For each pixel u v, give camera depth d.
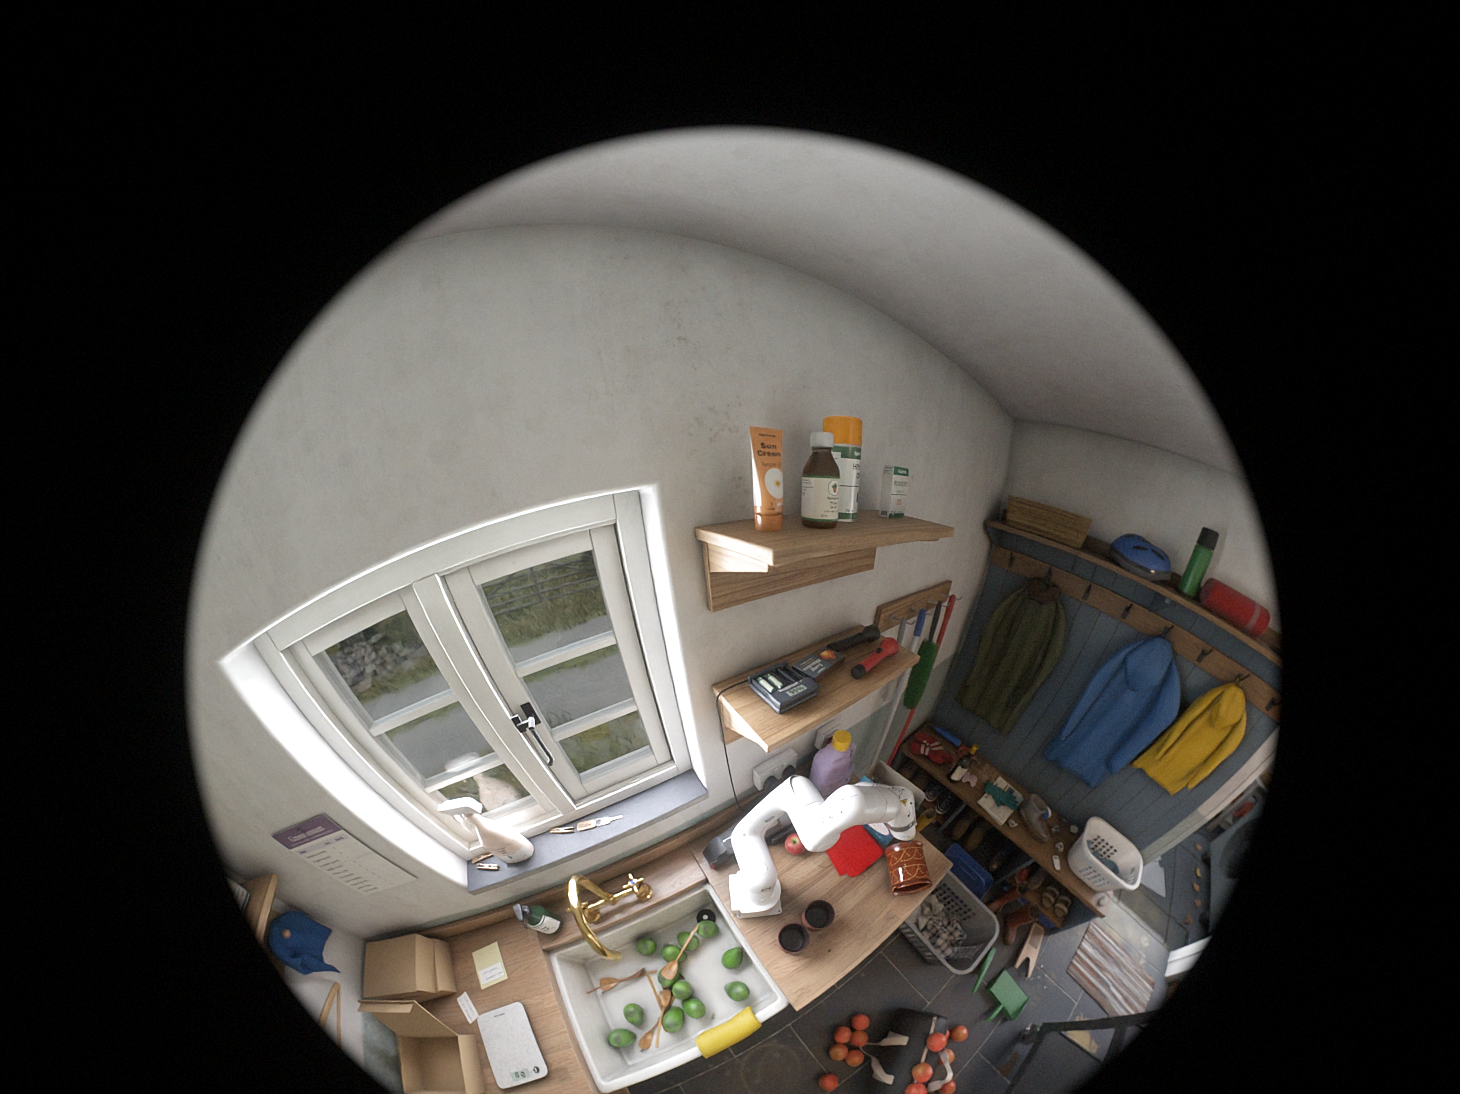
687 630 0.543
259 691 0.161
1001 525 0.930
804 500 0.393
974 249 0.122
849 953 0.599
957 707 1.650
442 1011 0.354
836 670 0.657
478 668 0.439
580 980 0.629
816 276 0.274
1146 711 0.642
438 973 0.411
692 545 0.466
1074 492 0.736
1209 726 0.380
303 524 0.143
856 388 0.442
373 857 0.345
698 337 0.289
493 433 0.244
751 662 0.670
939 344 0.430
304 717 0.250
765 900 0.680
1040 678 1.041
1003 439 0.819
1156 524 0.481
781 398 0.396
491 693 0.472
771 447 0.340
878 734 1.402
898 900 0.697
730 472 0.431
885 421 0.516
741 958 0.739
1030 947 0.866
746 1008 0.582
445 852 0.528
